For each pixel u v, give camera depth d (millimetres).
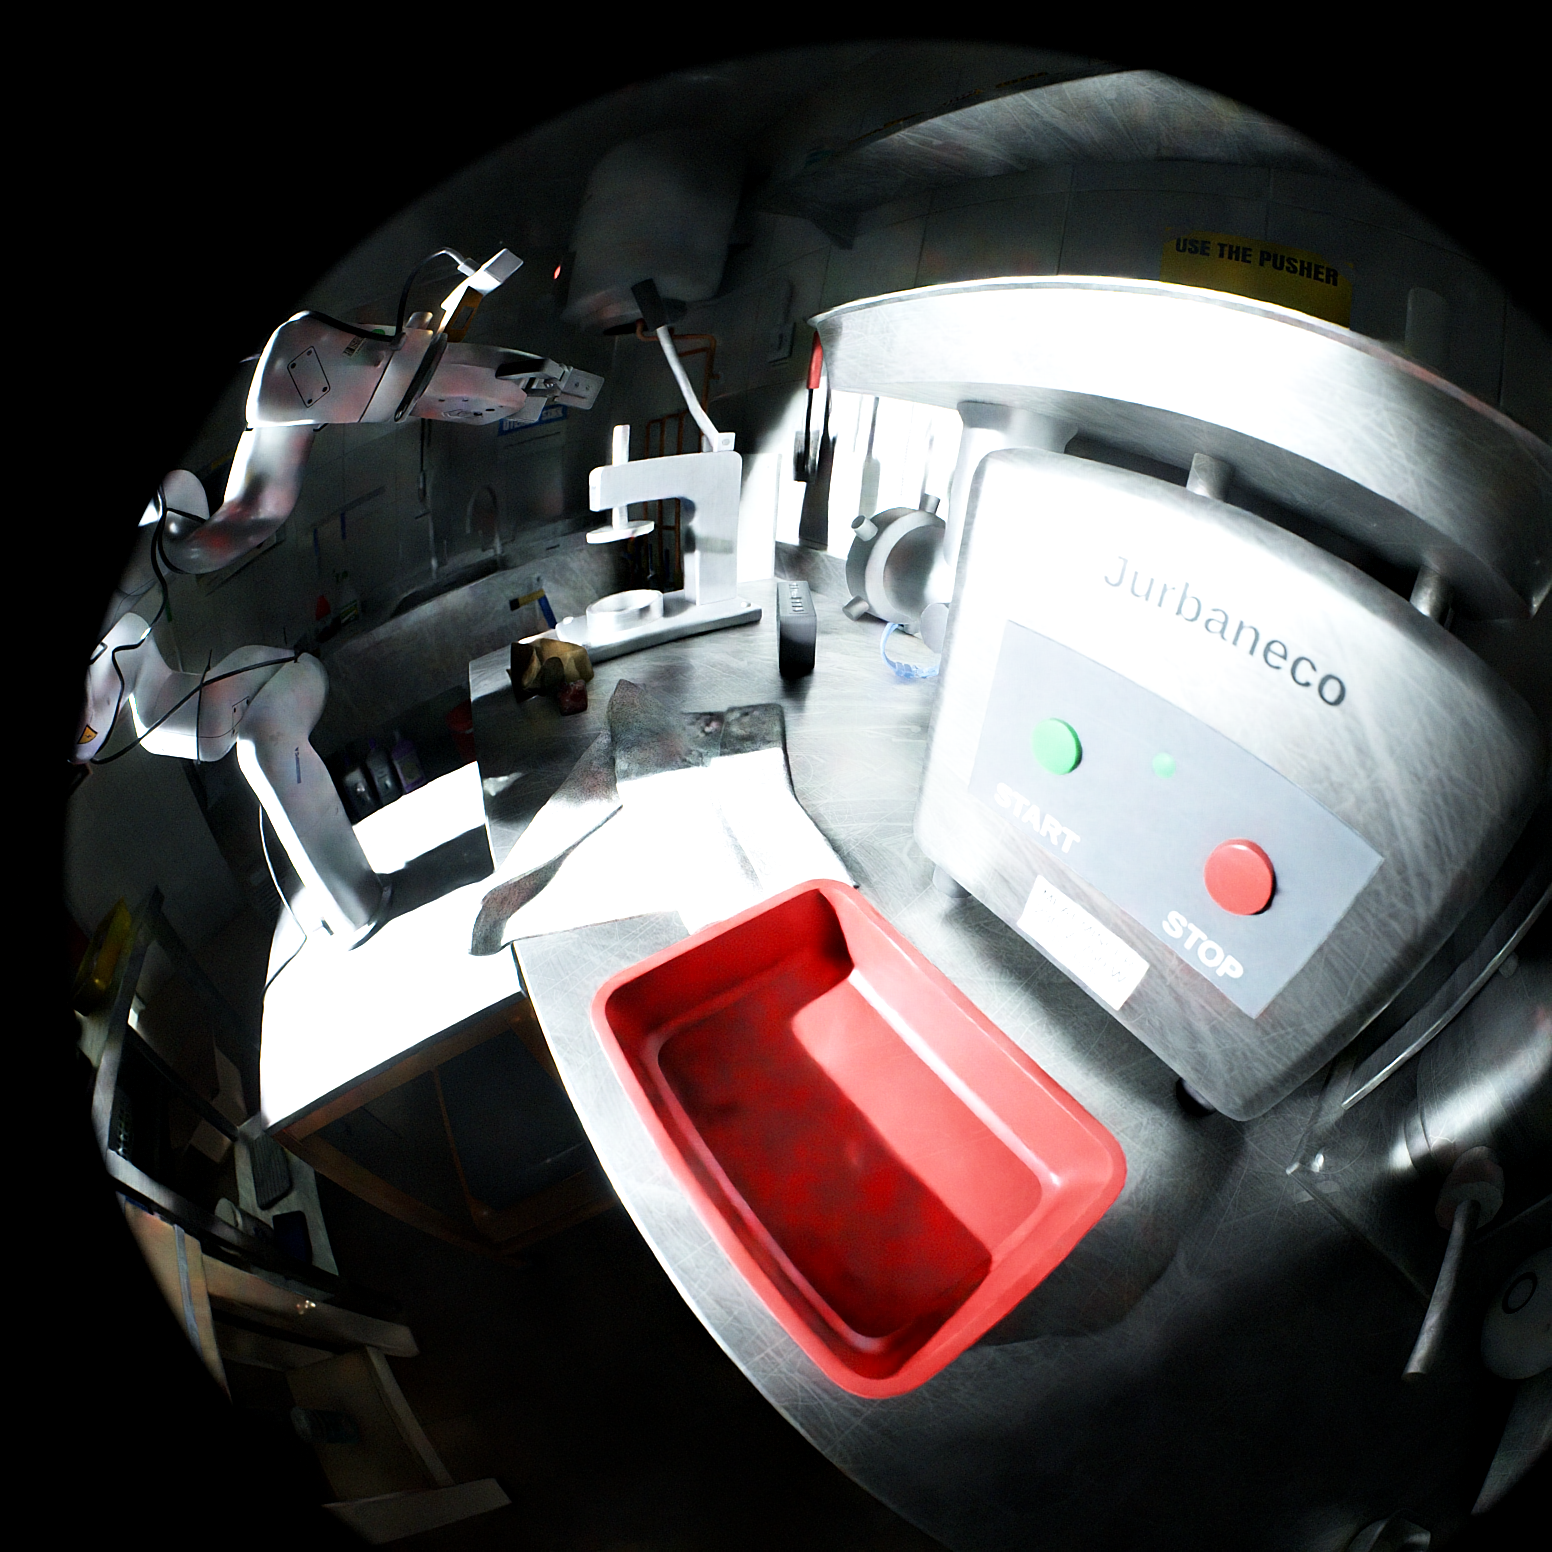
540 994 282
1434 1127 203
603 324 512
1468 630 229
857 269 431
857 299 477
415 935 412
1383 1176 229
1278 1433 123
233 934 909
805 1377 167
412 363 84
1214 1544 71
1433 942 134
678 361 428
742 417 811
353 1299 366
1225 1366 167
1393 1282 178
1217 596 156
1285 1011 198
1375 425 69
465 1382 459
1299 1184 243
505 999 397
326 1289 300
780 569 919
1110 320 108
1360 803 144
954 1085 280
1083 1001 334
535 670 511
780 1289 166
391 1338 383
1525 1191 135
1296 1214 230
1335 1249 208
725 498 627
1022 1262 190
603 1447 486
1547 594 131
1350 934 163
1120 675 201
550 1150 689
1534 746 77
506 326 665
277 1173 405
